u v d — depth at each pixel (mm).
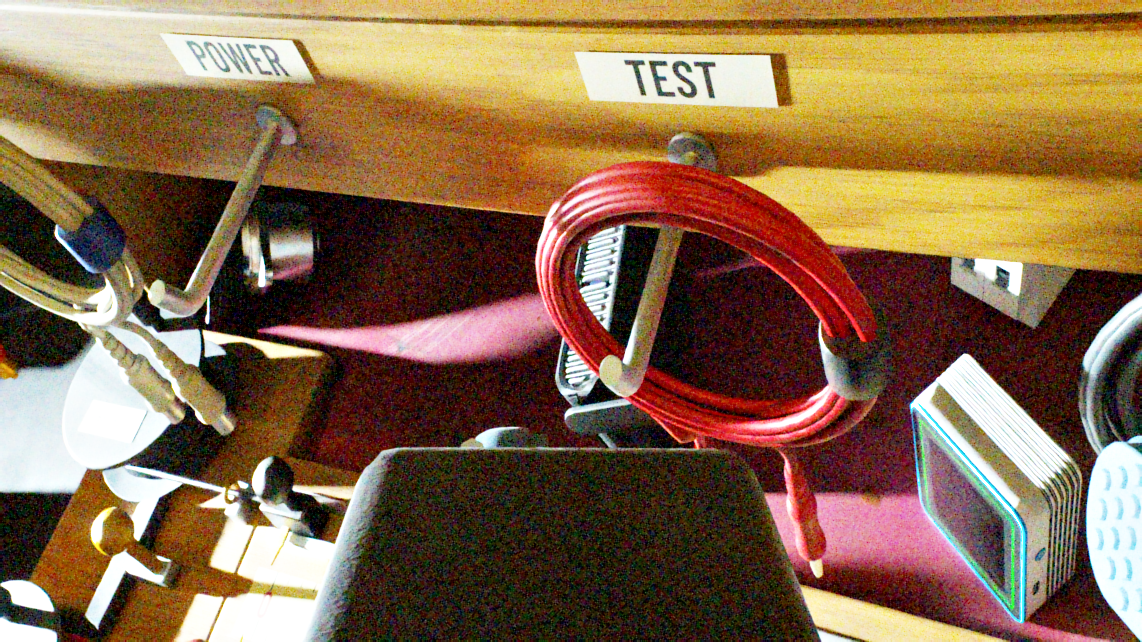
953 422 476
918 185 261
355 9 290
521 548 68
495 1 267
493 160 316
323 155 349
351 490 659
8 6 355
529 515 72
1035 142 239
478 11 272
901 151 254
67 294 457
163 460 697
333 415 713
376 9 287
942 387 485
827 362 277
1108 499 180
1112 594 179
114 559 680
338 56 308
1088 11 212
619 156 293
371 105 319
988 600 524
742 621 61
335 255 783
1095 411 257
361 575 65
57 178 391
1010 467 459
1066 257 261
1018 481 455
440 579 65
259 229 718
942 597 532
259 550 662
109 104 376
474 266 733
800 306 633
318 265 784
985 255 270
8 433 909
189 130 369
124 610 675
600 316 573
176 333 708
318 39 305
